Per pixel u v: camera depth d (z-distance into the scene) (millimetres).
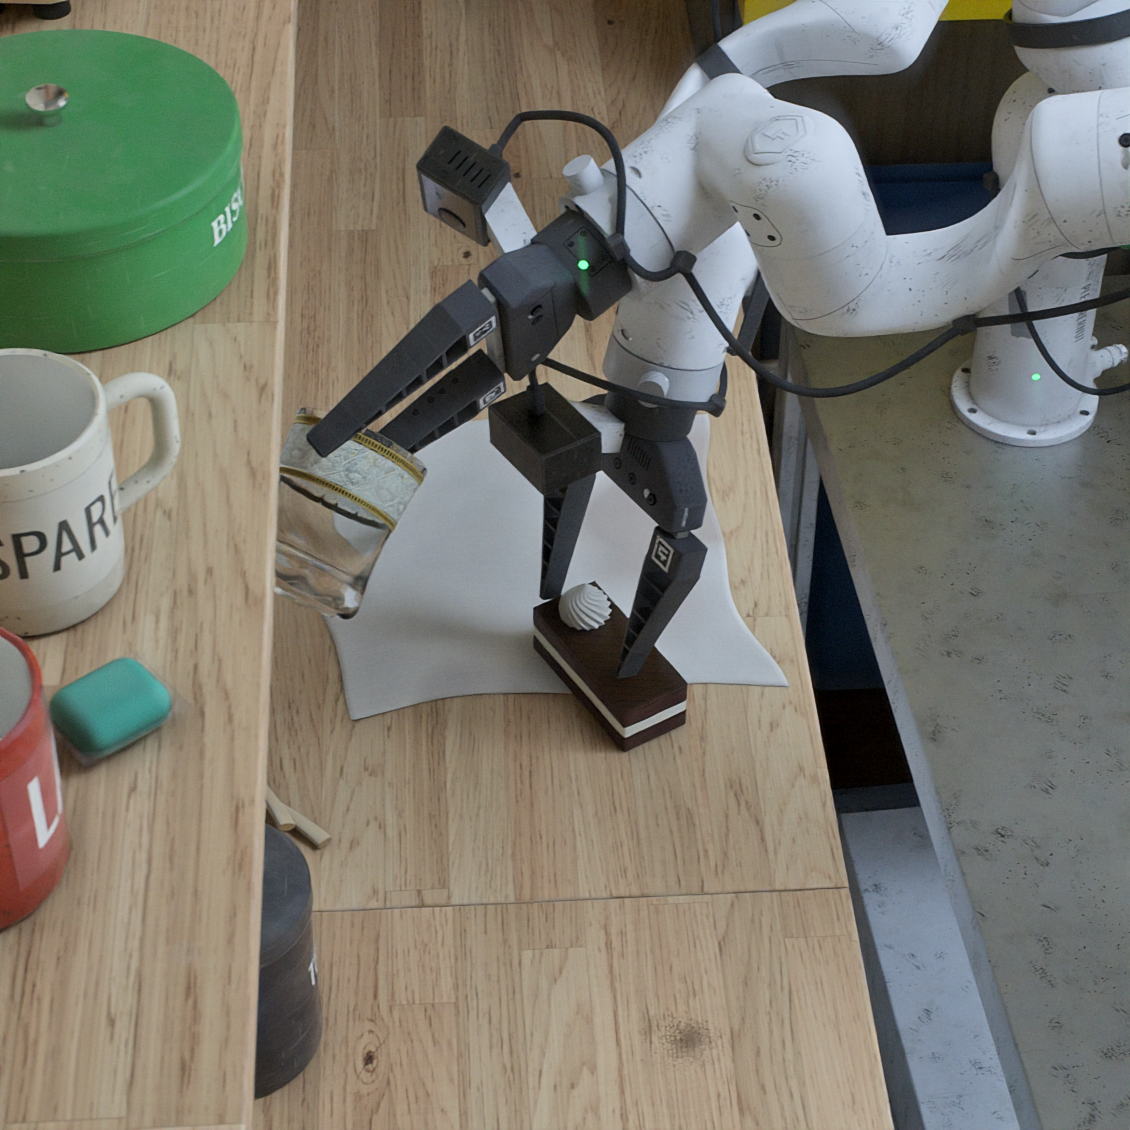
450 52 2366
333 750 1699
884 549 1993
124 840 955
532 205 2180
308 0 2435
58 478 984
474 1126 1477
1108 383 2152
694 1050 1518
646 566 1636
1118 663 1899
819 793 1674
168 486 1107
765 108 1401
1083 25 1791
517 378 1484
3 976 907
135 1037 887
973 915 1721
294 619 1794
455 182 1420
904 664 1897
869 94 2576
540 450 1550
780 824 1653
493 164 1423
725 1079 1503
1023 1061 1627
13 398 1042
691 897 1607
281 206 1268
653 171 1417
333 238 2141
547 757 1696
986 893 1731
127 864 946
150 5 1414
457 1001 1544
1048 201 1323
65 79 1217
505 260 1375
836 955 1573
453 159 1424
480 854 1632
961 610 1941
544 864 1626
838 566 2561
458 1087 1497
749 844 1640
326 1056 1513
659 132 1432
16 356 1028
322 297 2079
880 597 1951
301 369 2007
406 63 2351
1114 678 1887
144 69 1226
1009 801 1795
